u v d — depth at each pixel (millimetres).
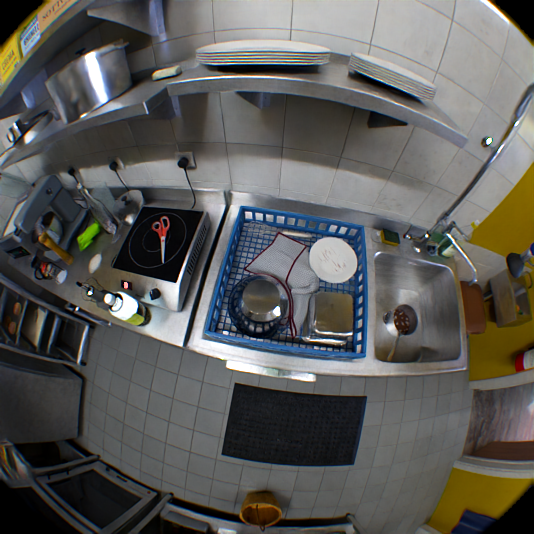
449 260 849
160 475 939
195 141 673
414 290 1094
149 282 682
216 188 886
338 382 1372
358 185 737
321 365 651
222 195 896
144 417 1177
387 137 531
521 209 492
